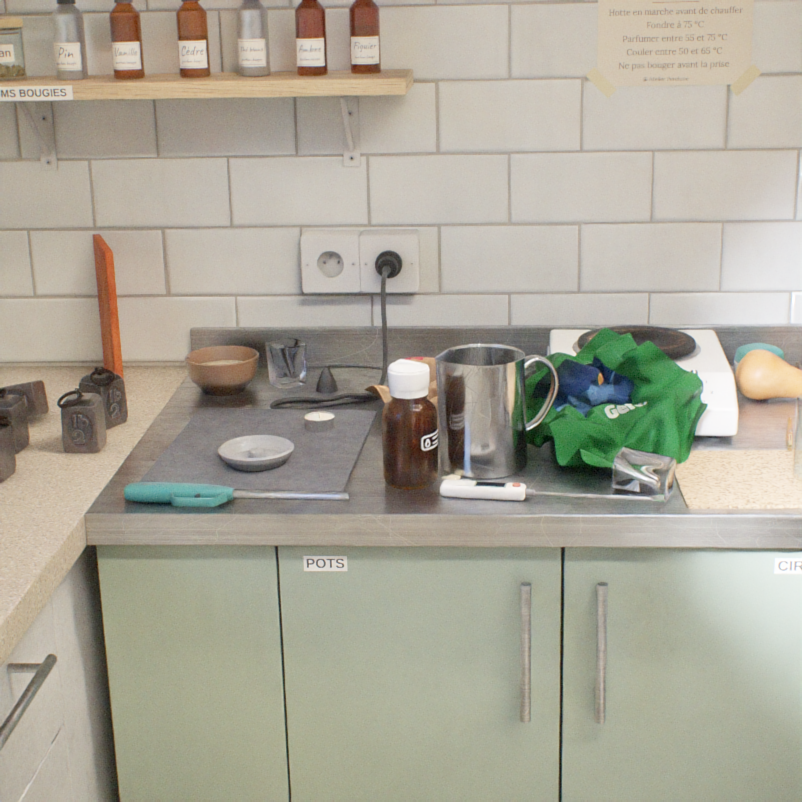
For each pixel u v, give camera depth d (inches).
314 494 62.02
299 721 65.38
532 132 78.87
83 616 65.62
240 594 63.67
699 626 62.69
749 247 79.98
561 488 63.32
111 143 80.55
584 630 63.10
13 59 75.45
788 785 64.74
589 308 81.60
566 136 78.82
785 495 61.45
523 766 65.33
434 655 63.94
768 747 64.23
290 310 82.79
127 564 63.59
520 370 64.24
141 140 80.39
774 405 74.21
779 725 63.87
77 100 73.64
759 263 80.21
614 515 60.19
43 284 83.28
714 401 68.64
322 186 80.52
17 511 62.14
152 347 83.99
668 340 74.29
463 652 63.81
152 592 63.92
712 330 80.93
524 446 65.49
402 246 79.49
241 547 62.98
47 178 81.42
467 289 81.74
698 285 80.80
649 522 60.14
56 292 83.38
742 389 74.49
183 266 82.41
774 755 64.33
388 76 73.27
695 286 80.83
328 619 63.75
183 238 81.92
